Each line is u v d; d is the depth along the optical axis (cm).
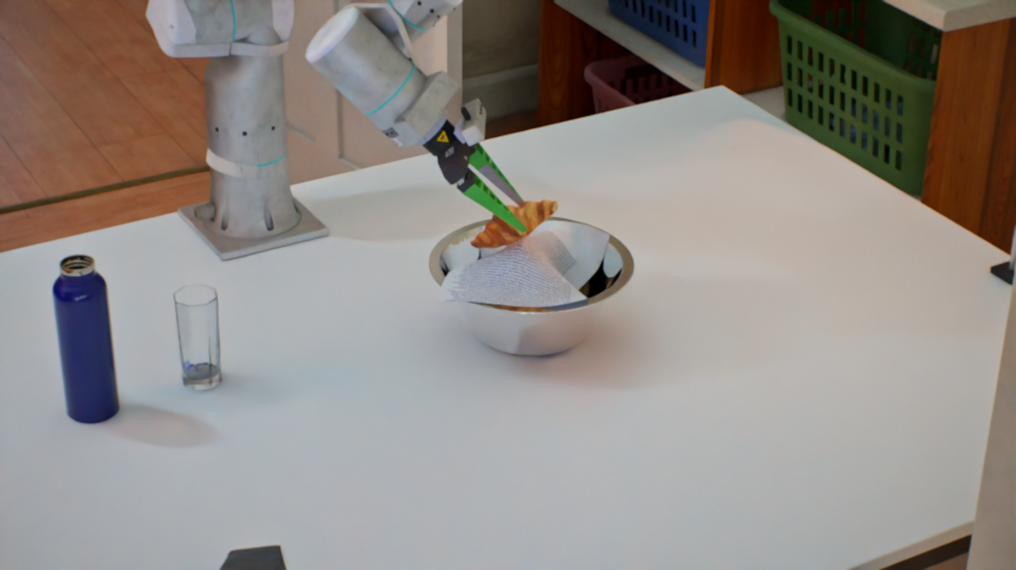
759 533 240.3
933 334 283.8
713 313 288.5
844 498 247.1
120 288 293.0
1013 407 209.3
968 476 251.7
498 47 516.4
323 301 290.3
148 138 510.9
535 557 235.4
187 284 294.4
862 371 274.4
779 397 268.1
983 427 262.0
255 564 232.4
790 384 271.1
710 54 421.7
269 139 299.3
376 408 264.4
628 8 464.6
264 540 237.7
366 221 313.5
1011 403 209.4
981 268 302.0
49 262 300.0
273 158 301.4
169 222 312.4
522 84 523.7
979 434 260.5
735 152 338.5
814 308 290.2
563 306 267.0
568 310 266.2
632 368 274.4
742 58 426.4
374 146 433.6
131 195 481.1
